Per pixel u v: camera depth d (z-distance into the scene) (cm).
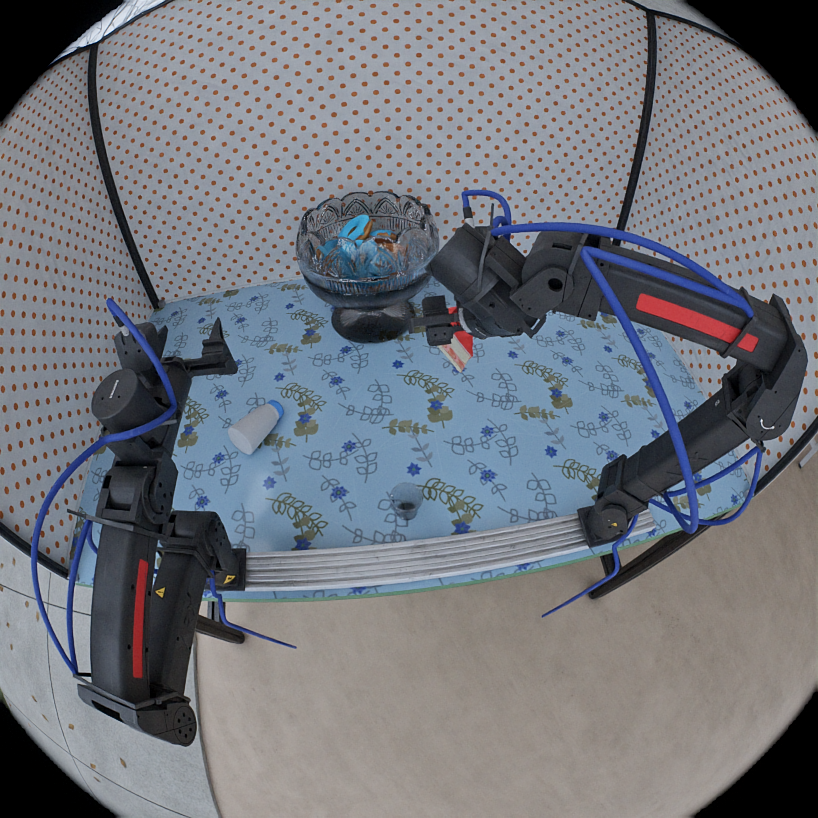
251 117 66.8
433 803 83.1
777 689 74.0
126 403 30.7
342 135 74.8
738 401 28.4
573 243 28.5
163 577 38.1
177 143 66.6
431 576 54.4
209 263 95.5
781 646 91.8
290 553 56.3
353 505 63.6
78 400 64.9
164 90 53.8
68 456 59.7
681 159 64.1
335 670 117.3
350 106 69.2
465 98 69.7
